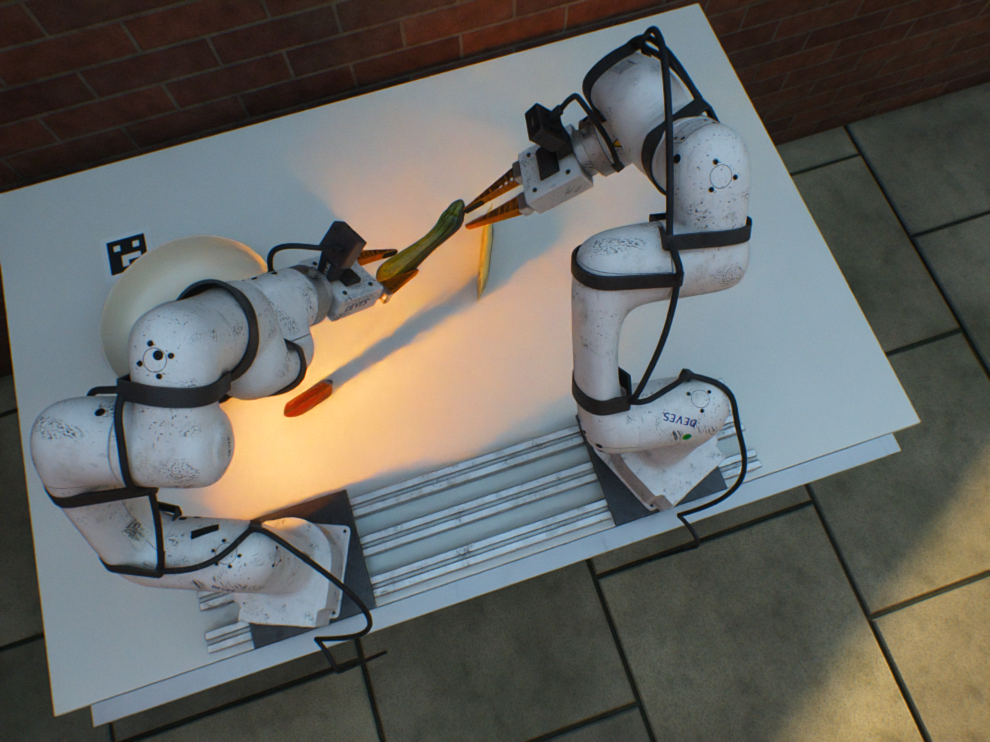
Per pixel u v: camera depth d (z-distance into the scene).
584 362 0.727
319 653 1.665
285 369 0.735
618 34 1.335
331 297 0.868
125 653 1.004
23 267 1.195
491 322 1.155
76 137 1.231
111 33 1.071
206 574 0.734
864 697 1.626
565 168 0.877
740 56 1.631
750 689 1.633
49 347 1.149
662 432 0.781
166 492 1.074
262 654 1.004
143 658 1.002
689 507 1.063
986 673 1.639
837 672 1.643
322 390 0.942
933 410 1.838
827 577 1.709
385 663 1.661
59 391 1.126
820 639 1.665
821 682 1.636
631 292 0.668
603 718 1.628
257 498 1.070
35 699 1.643
